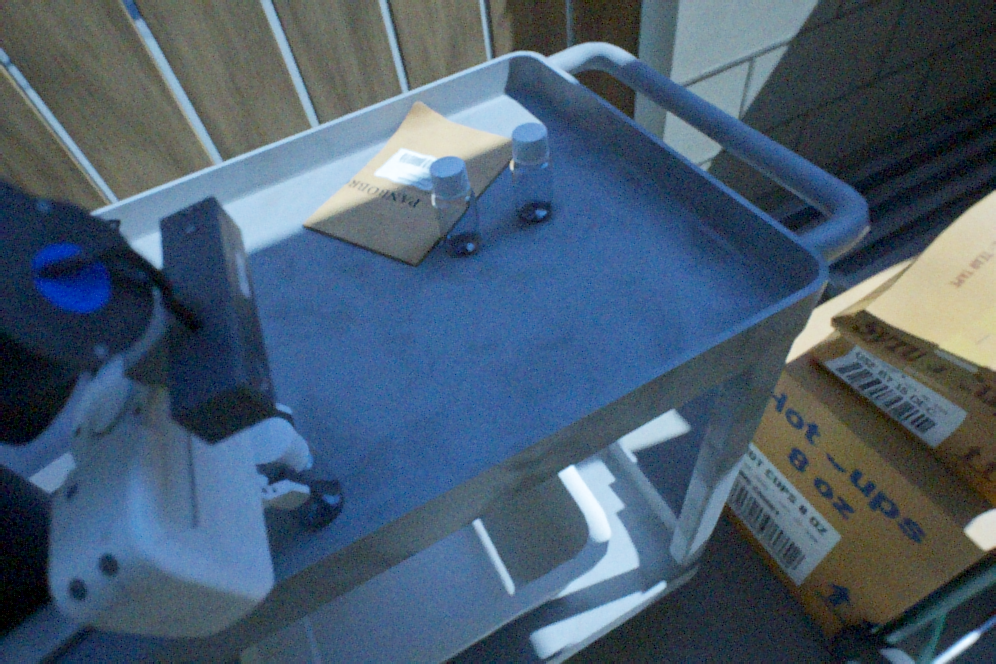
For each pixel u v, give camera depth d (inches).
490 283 20.50
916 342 25.51
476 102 27.88
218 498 10.53
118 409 10.41
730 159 49.99
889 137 59.84
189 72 28.73
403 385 18.19
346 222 23.46
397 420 17.40
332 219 23.70
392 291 20.87
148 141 29.90
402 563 38.60
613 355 17.88
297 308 20.95
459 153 25.50
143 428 9.60
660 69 41.26
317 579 13.75
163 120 29.58
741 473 39.94
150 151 30.25
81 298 7.64
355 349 19.37
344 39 31.06
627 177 23.24
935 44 52.89
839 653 35.61
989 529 24.71
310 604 14.43
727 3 38.84
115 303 8.04
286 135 32.98
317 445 17.21
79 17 25.42
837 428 29.06
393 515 13.66
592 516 32.02
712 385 17.25
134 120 28.98
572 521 34.95
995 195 27.99
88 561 8.69
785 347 18.86
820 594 37.58
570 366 17.83
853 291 33.67
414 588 37.49
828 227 17.78
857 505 30.35
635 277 19.80
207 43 28.28
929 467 26.70
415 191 24.18
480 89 27.56
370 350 19.26
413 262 21.45
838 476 30.71
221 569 9.44
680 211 21.56
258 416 8.92
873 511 29.44
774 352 17.83
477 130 26.38
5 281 6.93
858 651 33.72
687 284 19.30
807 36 44.47
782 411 32.66
